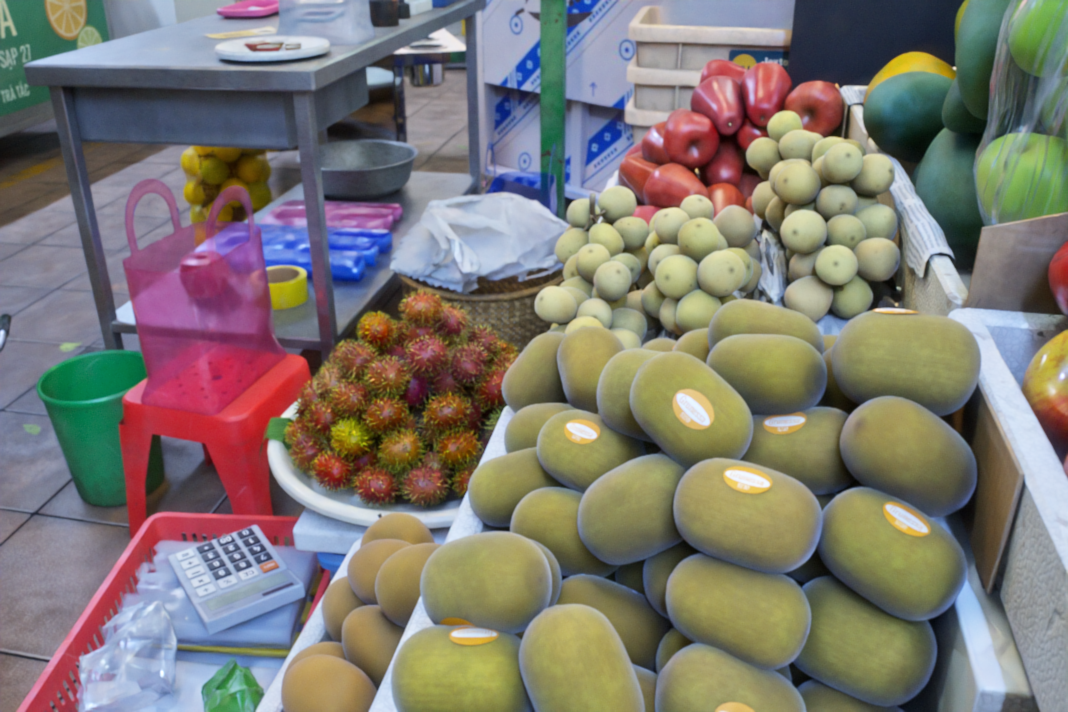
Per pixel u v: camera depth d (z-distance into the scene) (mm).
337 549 1073
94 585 1410
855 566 444
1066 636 350
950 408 475
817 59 1425
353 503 1110
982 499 456
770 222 821
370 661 724
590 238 884
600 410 564
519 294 1649
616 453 556
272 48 1443
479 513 611
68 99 1523
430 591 479
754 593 445
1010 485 418
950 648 448
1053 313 566
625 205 906
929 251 655
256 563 1211
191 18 3956
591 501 513
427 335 1134
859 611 455
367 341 1134
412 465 1090
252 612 1131
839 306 734
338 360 1168
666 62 1575
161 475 1644
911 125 856
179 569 1201
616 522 499
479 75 3011
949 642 451
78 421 1494
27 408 1895
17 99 3346
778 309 560
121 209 3074
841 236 725
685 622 454
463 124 4133
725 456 492
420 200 2336
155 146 3828
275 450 1140
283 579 1173
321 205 1521
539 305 778
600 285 782
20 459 1724
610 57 2610
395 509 1099
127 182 3359
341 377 1121
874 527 442
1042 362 479
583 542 523
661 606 508
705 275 727
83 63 1465
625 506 495
